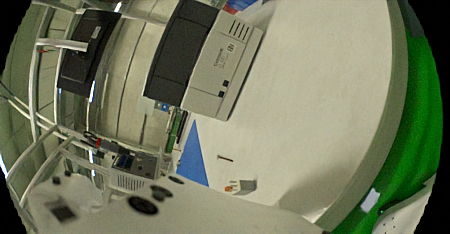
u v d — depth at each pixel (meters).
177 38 0.228
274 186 0.148
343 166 0.083
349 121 0.088
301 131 0.138
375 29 0.054
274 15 0.238
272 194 0.146
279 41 0.209
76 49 0.373
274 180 0.152
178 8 0.204
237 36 0.248
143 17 0.688
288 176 0.136
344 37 0.094
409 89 0.262
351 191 0.139
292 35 0.179
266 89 0.217
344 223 0.529
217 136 0.345
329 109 0.111
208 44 0.242
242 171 0.215
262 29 0.275
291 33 0.182
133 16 0.659
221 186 0.259
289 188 0.129
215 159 0.319
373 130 0.064
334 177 0.088
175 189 0.050
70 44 0.348
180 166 0.656
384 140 0.137
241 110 0.273
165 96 0.263
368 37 0.065
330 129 0.105
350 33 0.086
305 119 0.137
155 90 0.253
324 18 0.119
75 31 0.401
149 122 6.310
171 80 0.256
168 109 5.524
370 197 0.439
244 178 0.205
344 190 0.078
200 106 0.284
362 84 0.078
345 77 0.096
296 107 0.153
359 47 0.078
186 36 0.230
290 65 0.175
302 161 0.126
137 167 0.750
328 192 0.088
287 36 0.190
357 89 0.083
